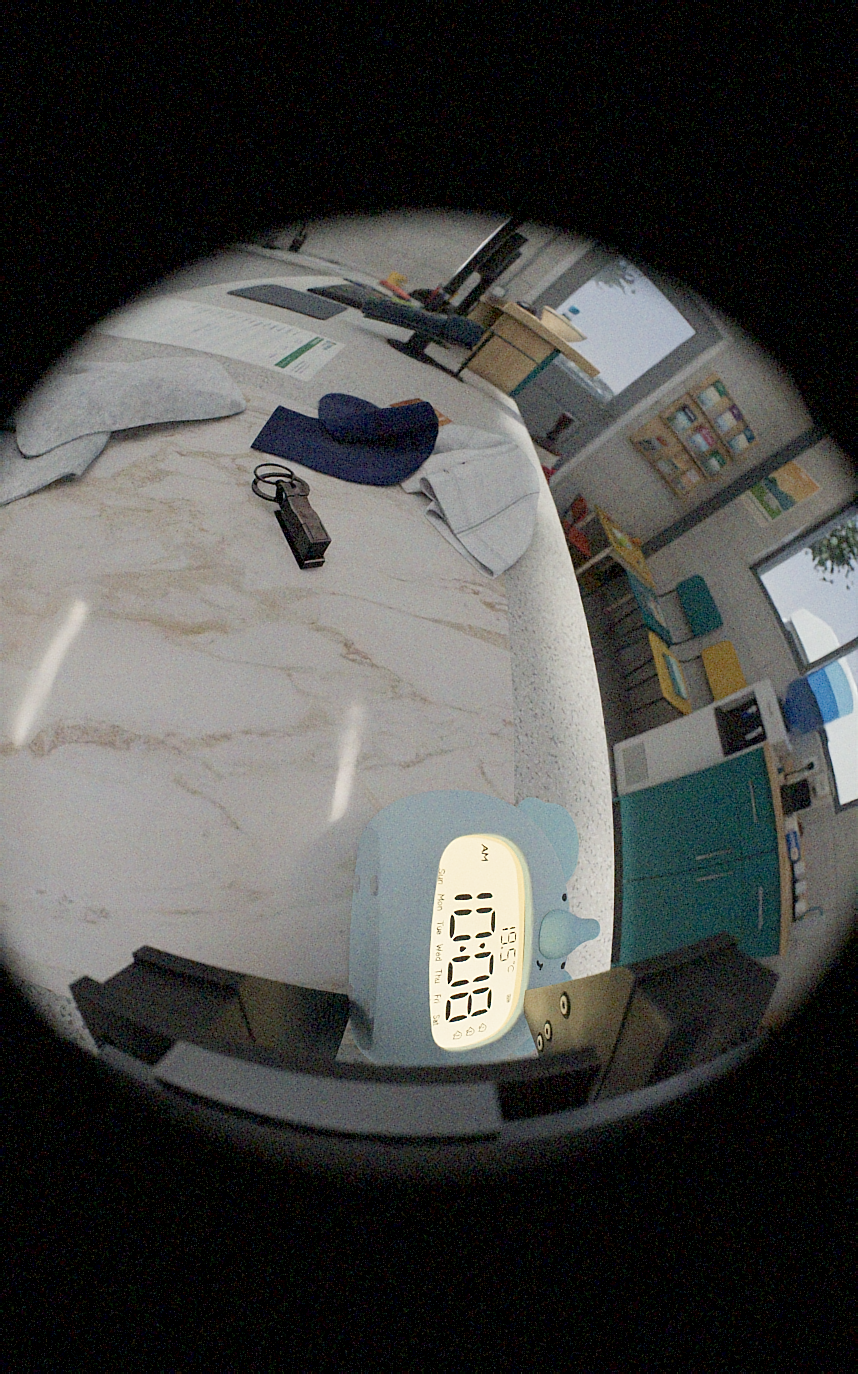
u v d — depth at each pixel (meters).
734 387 1.217
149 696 0.130
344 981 0.126
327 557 0.205
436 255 0.976
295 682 0.168
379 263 1.028
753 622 1.641
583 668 0.309
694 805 1.354
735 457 1.605
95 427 0.129
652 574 2.429
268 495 0.186
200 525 0.168
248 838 0.132
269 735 0.153
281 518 0.196
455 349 0.699
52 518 0.118
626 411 1.675
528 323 0.486
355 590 0.206
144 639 0.135
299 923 0.129
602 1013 0.053
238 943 0.113
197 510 0.169
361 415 0.238
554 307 1.177
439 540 0.266
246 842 0.131
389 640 0.206
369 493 0.247
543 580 0.330
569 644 0.310
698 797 1.350
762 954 0.789
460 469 0.271
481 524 0.298
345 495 0.233
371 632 0.201
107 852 0.099
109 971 0.080
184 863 0.115
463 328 0.416
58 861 0.086
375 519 0.239
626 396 1.579
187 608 0.151
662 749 1.702
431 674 0.212
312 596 0.190
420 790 0.181
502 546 0.297
